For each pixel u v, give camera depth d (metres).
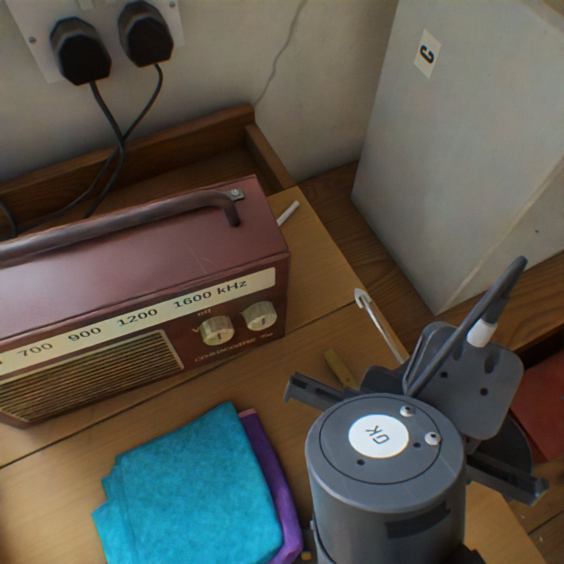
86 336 0.298
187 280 0.294
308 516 0.368
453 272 0.572
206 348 0.393
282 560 0.328
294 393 0.297
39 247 0.261
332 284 0.476
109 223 0.268
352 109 0.725
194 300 0.310
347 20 0.579
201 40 0.507
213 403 0.412
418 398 0.217
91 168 0.532
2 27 0.408
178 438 0.386
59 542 0.356
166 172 0.594
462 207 0.507
